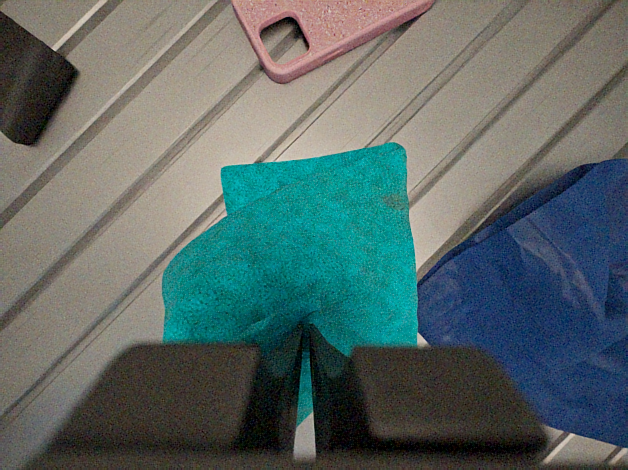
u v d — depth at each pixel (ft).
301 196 0.537
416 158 0.593
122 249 0.559
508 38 0.591
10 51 0.511
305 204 0.530
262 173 0.556
